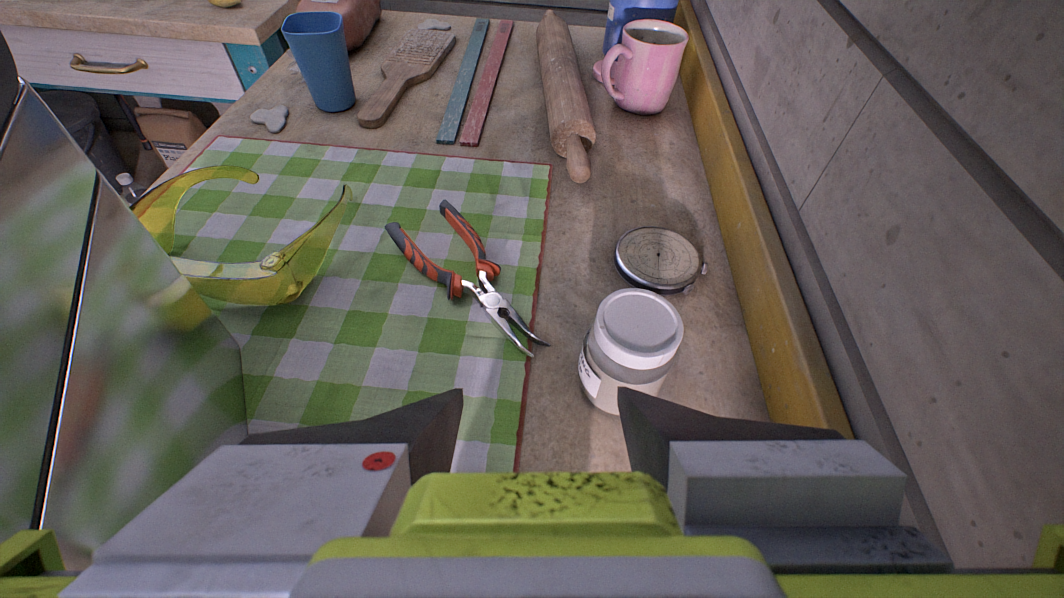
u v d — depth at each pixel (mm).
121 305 216
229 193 482
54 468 146
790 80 401
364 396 341
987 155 212
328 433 100
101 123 1397
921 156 250
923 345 237
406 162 530
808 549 76
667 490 92
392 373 354
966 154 226
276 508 74
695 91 611
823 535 79
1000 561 189
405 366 359
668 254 433
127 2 867
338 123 578
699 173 542
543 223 472
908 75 268
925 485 228
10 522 126
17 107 190
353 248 438
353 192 491
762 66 461
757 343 373
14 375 143
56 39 893
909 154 258
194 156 521
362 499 75
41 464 142
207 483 80
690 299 416
